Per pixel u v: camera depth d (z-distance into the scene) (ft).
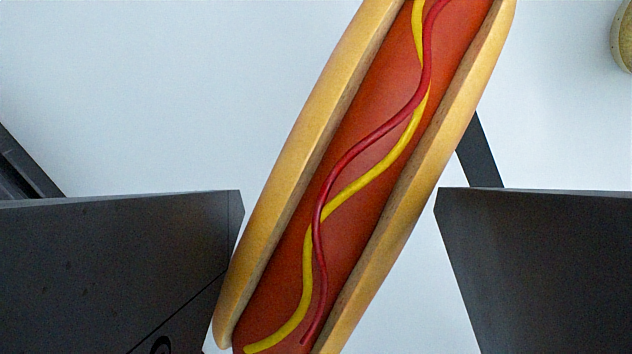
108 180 0.819
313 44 0.679
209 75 0.712
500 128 0.721
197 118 0.749
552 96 0.692
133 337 0.180
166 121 0.755
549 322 0.169
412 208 0.312
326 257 0.304
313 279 0.304
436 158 0.311
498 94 0.696
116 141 0.780
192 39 0.687
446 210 0.329
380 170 0.304
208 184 0.808
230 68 0.705
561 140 0.724
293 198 0.318
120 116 0.757
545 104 0.698
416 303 0.908
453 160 0.753
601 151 0.728
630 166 0.737
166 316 0.214
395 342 0.964
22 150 0.787
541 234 0.174
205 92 0.726
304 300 0.303
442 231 0.343
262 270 0.331
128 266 0.177
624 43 0.602
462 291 0.289
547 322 0.170
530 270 0.185
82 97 0.745
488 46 0.307
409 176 0.315
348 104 0.336
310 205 0.317
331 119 0.313
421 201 0.317
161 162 0.793
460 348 0.959
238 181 0.801
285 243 0.321
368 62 0.333
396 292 0.898
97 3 0.672
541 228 0.174
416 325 0.936
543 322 0.174
